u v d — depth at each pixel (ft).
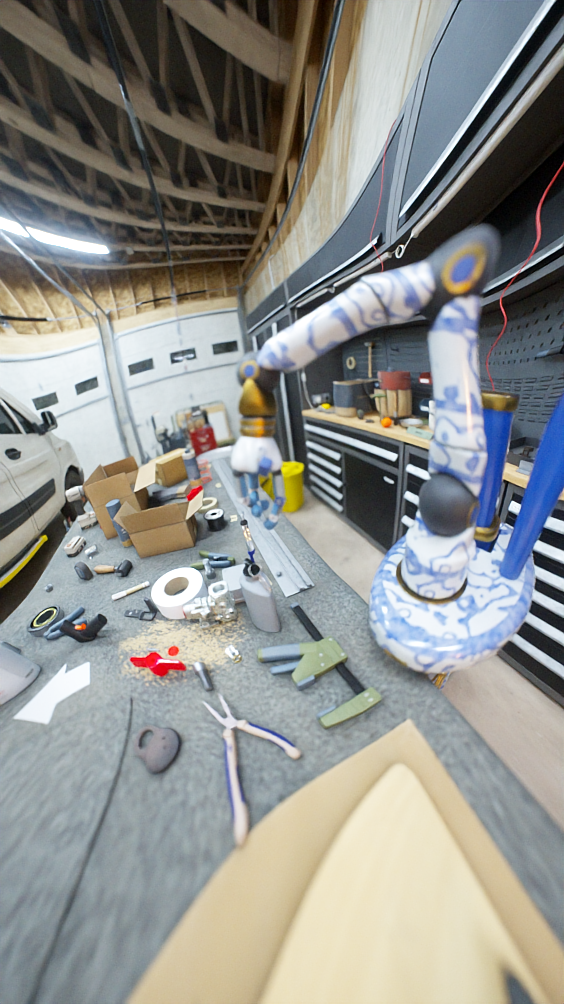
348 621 1.866
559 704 2.618
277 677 1.533
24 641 1.833
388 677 1.374
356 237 3.336
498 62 2.009
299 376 7.657
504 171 2.364
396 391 5.096
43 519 7.263
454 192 2.258
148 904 0.805
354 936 0.698
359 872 0.744
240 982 0.708
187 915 0.772
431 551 1.297
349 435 6.142
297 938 0.705
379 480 5.535
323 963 0.687
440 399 1.037
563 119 2.217
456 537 1.193
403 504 4.965
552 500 0.976
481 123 2.065
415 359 5.408
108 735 1.158
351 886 0.733
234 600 2.184
